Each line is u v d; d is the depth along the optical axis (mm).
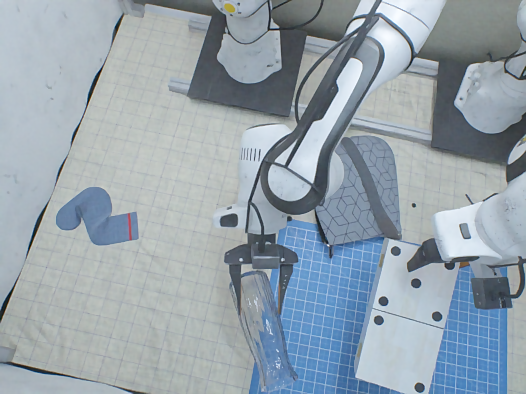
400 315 671
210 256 971
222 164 1044
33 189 928
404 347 667
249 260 668
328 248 984
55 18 890
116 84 1106
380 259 727
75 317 919
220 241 983
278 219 642
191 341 911
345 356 910
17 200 892
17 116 824
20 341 900
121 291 940
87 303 929
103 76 1113
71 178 1020
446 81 1102
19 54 792
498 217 456
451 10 1022
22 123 845
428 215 1020
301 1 1101
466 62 1189
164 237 981
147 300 935
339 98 496
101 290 939
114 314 924
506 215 439
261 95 1069
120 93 1098
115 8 1137
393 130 1057
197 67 1089
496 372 910
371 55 486
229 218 638
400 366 667
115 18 1155
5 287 910
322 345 915
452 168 1062
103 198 1003
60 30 917
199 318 927
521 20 775
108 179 1022
